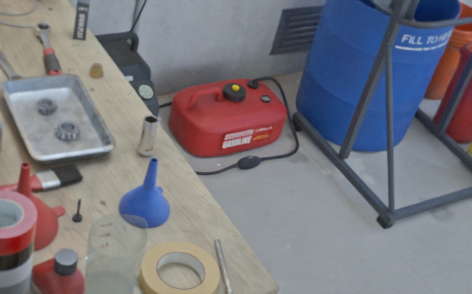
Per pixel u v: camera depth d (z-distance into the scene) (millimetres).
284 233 2713
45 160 1434
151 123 1507
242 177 2887
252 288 1334
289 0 3197
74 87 1623
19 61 1668
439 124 3258
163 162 1527
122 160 1505
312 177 2977
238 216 2726
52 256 1290
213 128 2836
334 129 3117
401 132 3184
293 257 2636
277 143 3088
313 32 3389
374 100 2997
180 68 3119
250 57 3290
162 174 1500
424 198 3032
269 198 2833
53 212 1341
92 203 1401
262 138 2992
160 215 1391
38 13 1823
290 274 2574
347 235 2777
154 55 3003
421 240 2844
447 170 3204
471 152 3224
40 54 1704
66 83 1623
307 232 2743
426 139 3339
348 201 2918
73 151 1448
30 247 1168
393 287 2634
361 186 2908
